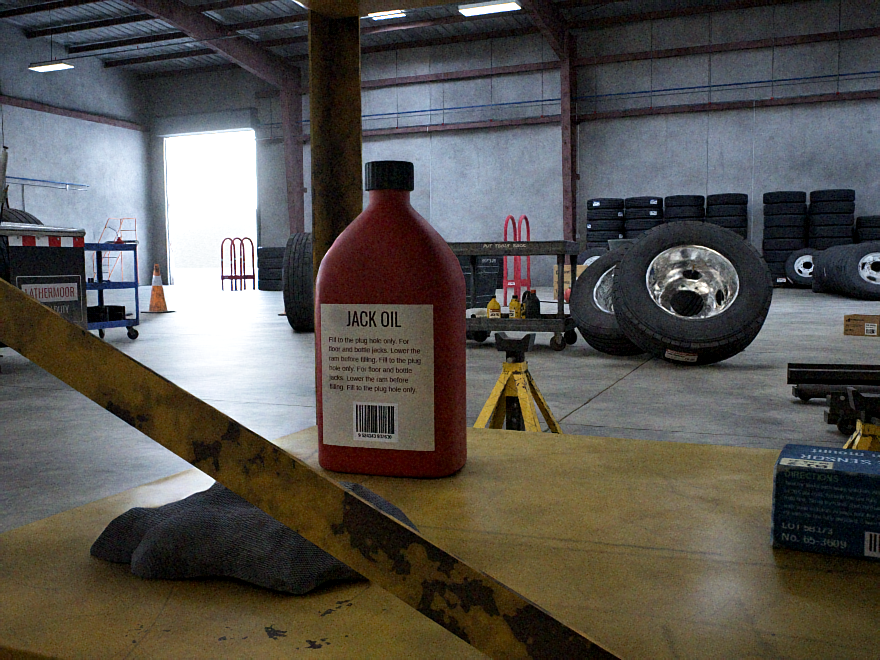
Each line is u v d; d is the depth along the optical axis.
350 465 0.601
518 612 0.244
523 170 24.235
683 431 3.296
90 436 3.293
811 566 0.413
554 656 0.240
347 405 0.597
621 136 23.079
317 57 0.789
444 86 24.987
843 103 20.902
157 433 0.291
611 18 22.455
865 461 0.443
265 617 0.358
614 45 22.969
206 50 25.826
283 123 26.288
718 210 21.181
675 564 0.417
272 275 22.208
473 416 3.657
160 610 0.367
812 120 21.202
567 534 0.465
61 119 25.831
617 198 22.349
